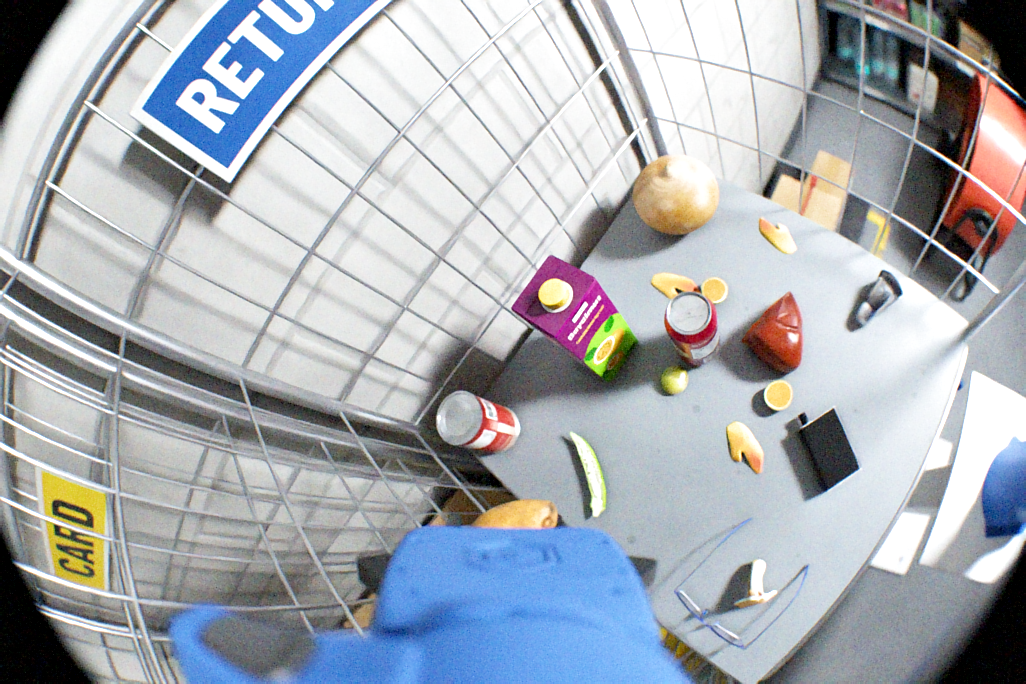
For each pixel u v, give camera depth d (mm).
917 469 326
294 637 63
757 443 467
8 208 117
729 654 366
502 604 91
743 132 1006
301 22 244
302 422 405
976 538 250
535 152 563
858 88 1260
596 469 553
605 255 683
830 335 461
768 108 1070
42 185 135
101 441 291
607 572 132
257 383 395
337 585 770
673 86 689
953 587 504
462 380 711
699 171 544
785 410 464
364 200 397
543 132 503
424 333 599
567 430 608
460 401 584
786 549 394
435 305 587
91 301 221
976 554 235
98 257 236
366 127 388
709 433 507
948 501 326
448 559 143
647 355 590
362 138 392
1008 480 209
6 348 137
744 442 473
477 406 568
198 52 197
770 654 336
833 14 1211
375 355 556
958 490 318
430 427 663
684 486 498
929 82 848
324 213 408
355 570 787
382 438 645
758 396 490
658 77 648
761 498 440
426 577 125
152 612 403
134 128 213
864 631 676
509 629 67
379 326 537
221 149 261
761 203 574
